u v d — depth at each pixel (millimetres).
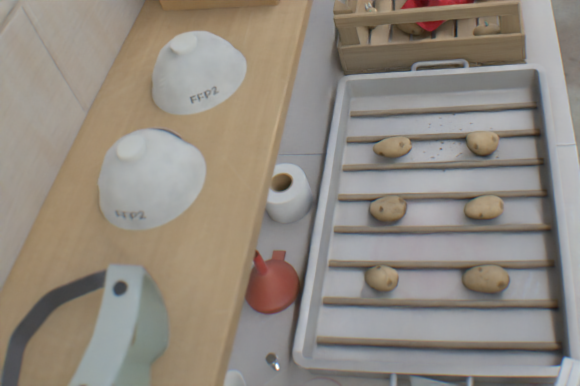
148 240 674
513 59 1424
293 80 830
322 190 1237
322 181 1253
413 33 1554
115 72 905
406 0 1673
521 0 1589
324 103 1493
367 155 1347
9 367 575
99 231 698
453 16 1381
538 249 1094
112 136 808
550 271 1057
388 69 1513
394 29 1601
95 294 637
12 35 732
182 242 663
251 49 871
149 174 683
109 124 827
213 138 765
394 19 1414
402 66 1493
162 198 682
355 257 1174
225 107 800
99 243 686
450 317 1043
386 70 1512
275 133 749
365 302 1089
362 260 1166
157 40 938
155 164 689
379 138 1356
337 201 1277
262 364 1062
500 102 1363
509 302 1023
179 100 804
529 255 1090
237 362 1075
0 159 694
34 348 603
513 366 904
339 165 1330
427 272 1116
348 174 1322
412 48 1455
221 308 595
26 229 720
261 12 928
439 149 1312
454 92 1412
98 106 859
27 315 610
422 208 1218
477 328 1017
